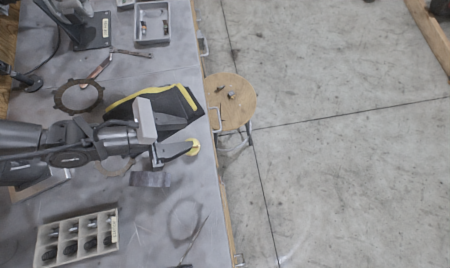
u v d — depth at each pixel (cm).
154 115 40.5
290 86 162.2
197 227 49.8
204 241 48.8
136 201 51.8
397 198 135.6
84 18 69.5
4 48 63.9
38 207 51.8
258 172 142.1
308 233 129.9
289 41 175.6
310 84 162.5
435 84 160.5
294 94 160.0
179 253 48.1
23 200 51.8
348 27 179.0
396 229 130.1
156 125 40.3
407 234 129.2
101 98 59.0
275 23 181.8
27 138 27.0
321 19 182.3
